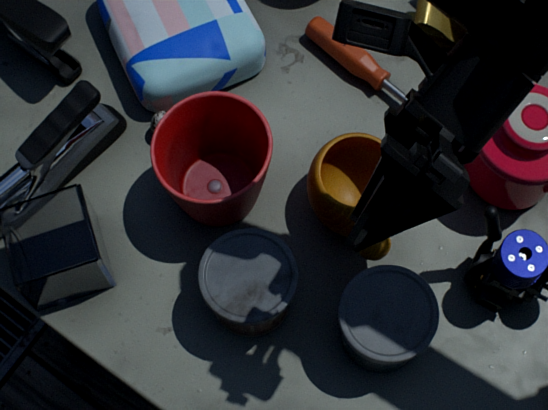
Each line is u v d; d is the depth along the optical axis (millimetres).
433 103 557
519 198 809
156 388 783
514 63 540
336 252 832
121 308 812
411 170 528
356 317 732
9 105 894
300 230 840
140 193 855
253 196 788
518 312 808
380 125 882
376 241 575
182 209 849
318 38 899
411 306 736
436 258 829
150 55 852
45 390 1636
